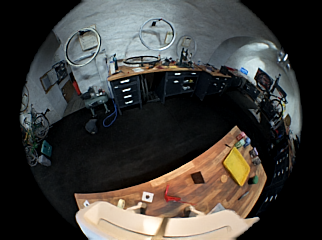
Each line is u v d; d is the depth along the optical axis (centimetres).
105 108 185.2
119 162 113.5
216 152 49.5
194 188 35.1
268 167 81.2
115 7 37.0
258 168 34.6
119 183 92.2
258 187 22.4
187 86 220.1
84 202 19.3
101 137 136.5
